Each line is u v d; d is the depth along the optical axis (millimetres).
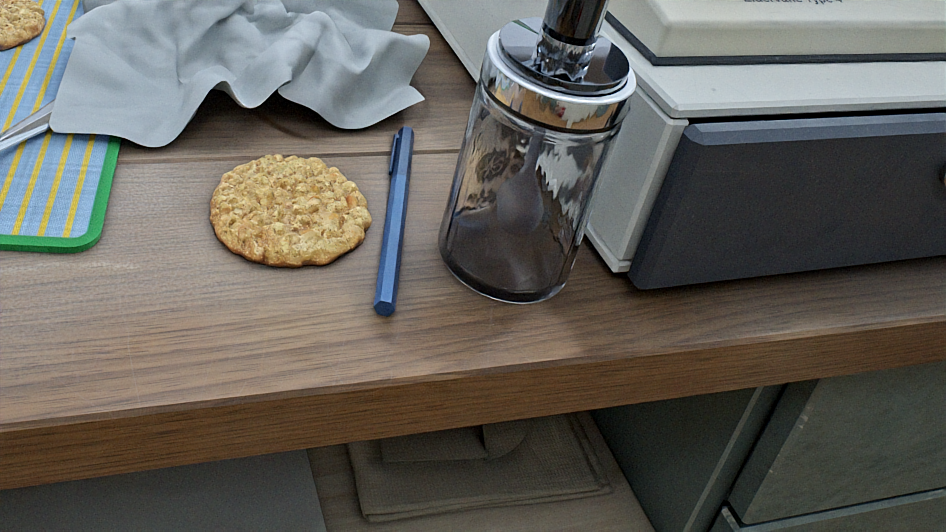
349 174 482
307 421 363
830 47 455
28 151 450
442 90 575
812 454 537
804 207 424
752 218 417
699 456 577
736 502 564
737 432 547
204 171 465
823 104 420
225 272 404
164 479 587
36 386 337
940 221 465
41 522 549
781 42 443
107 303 377
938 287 478
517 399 393
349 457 626
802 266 447
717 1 439
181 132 491
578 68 377
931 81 458
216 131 497
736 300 443
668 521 605
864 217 443
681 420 595
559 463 648
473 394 383
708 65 433
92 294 380
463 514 604
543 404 400
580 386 401
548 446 659
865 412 530
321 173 466
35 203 418
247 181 447
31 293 376
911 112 548
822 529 590
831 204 429
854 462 557
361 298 403
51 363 347
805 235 435
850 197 431
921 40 474
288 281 405
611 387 408
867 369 461
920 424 556
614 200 434
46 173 438
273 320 384
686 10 427
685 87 409
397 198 458
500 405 392
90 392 338
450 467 631
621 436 658
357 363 371
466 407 386
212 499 580
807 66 450
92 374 346
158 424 340
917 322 453
